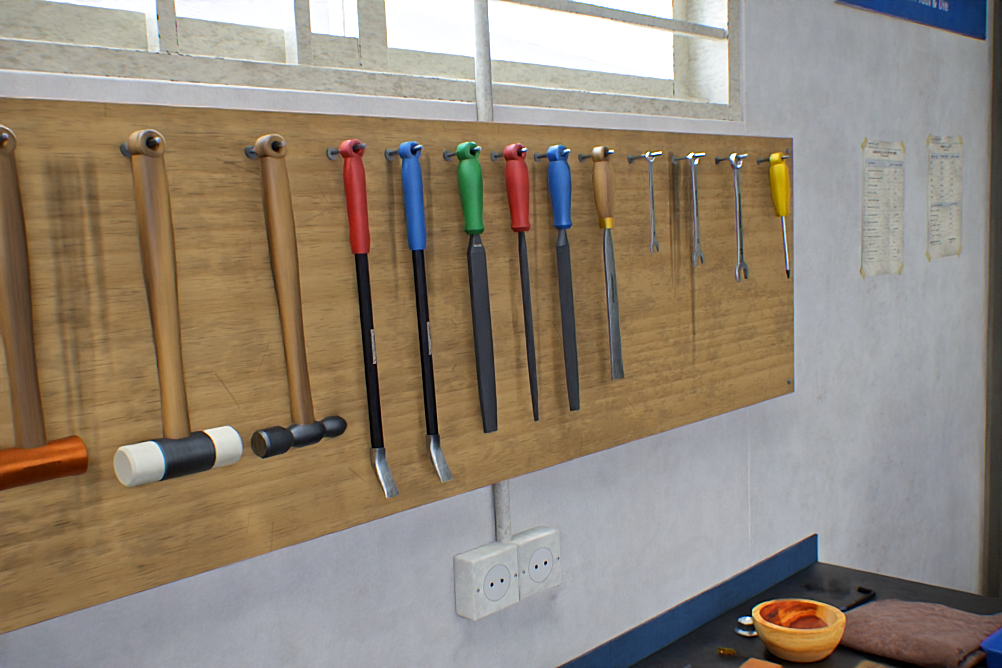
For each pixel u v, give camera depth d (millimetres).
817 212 2004
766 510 1931
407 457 1219
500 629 1419
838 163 2055
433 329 1237
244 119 1034
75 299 922
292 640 1168
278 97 1111
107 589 960
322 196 1108
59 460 858
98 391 943
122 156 945
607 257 1399
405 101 1239
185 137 989
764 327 1800
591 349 1457
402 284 1197
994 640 1583
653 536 1670
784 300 1845
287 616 1161
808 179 1970
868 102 2134
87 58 970
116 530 963
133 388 967
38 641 960
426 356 1165
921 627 1659
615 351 1413
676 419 1621
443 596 1336
